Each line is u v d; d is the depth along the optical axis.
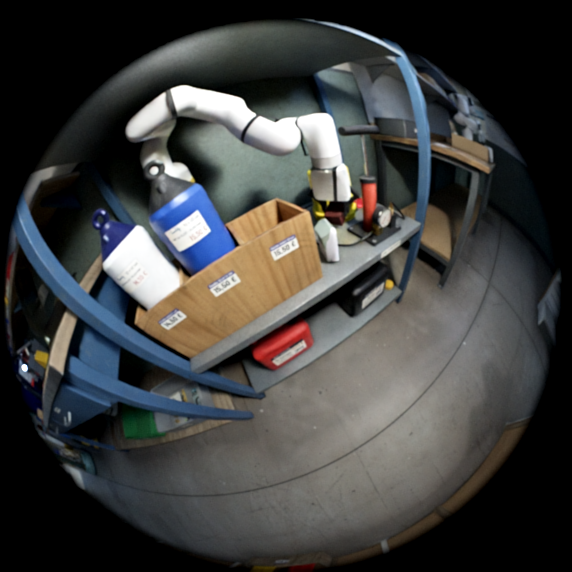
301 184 0.712
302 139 0.289
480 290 0.678
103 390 0.187
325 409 0.700
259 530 0.262
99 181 0.264
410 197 1.103
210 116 0.215
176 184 0.214
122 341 0.245
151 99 0.131
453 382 0.512
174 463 0.610
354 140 0.622
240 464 0.597
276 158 0.582
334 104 0.443
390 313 0.881
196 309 0.343
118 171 0.313
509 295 0.498
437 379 0.569
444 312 0.744
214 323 0.392
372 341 0.828
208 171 0.509
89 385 0.160
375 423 0.578
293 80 0.311
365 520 0.207
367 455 0.489
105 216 0.182
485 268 0.726
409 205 1.097
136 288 0.256
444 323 0.710
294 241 0.351
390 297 0.814
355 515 0.257
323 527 0.240
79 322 0.217
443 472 0.219
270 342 0.661
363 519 0.218
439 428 0.412
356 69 0.238
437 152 0.373
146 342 0.303
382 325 0.859
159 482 0.482
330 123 0.224
